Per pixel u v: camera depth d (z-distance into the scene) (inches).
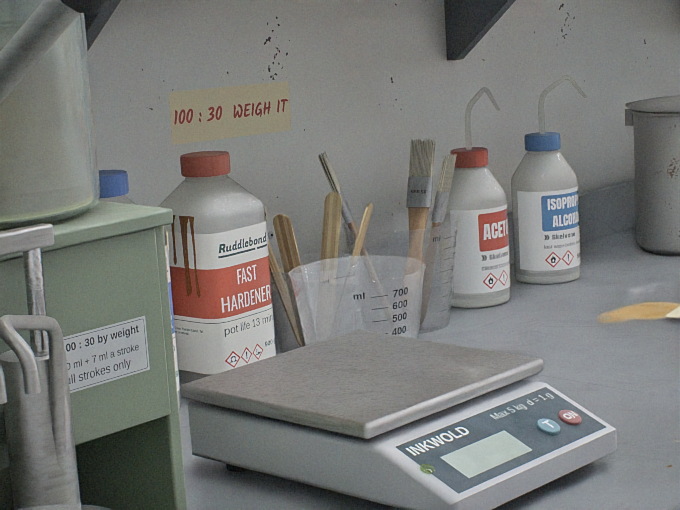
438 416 43.84
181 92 59.10
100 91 56.39
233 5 60.65
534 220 68.74
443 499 40.23
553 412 45.06
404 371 46.32
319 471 43.23
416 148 64.86
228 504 43.89
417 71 68.77
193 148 59.80
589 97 78.35
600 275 70.44
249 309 55.09
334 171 65.51
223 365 54.56
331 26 64.65
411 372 46.16
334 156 65.44
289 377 46.46
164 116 58.63
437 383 44.83
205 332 54.44
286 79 63.05
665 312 62.75
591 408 50.68
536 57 74.91
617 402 51.15
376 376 45.97
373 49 66.60
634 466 44.91
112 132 56.93
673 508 41.65
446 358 47.48
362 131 66.55
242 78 61.31
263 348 55.80
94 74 56.13
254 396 44.68
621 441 47.20
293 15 63.02
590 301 65.54
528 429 43.91
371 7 66.29
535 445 43.24
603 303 65.04
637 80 81.32
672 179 72.64
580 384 53.48
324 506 43.25
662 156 72.71
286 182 63.54
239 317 54.74
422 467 41.04
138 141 57.84
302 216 64.37
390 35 67.30
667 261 72.53
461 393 44.12
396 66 67.75
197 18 59.39
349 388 44.88
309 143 64.30
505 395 45.46
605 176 79.96
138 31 57.40
